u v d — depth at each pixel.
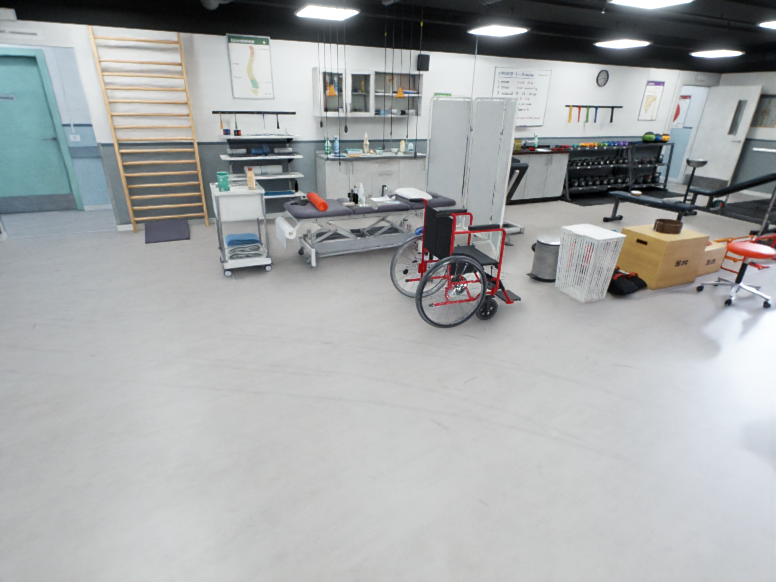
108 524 1.783
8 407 2.431
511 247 5.345
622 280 4.035
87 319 3.399
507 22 6.733
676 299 4.005
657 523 1.844
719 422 2.447
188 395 2.564
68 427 2.296
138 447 2.177
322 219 4.430
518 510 1.888
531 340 3.250
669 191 9.139
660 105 8.770
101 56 4.888
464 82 6.821
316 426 2.345
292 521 1.815
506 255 5.059
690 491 2.002
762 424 2.439
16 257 4.639
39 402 2.476
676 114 10.108
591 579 1.620
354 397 2.581
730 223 6.713
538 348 3.146
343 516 1.842
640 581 1.617
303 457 2.140
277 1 5.086
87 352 2.966
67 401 2.490
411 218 6.561
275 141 5.999
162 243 5.188
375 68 6.177
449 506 1.899
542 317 3.606
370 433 2.305
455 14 6.013
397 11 6.005
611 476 2.073
